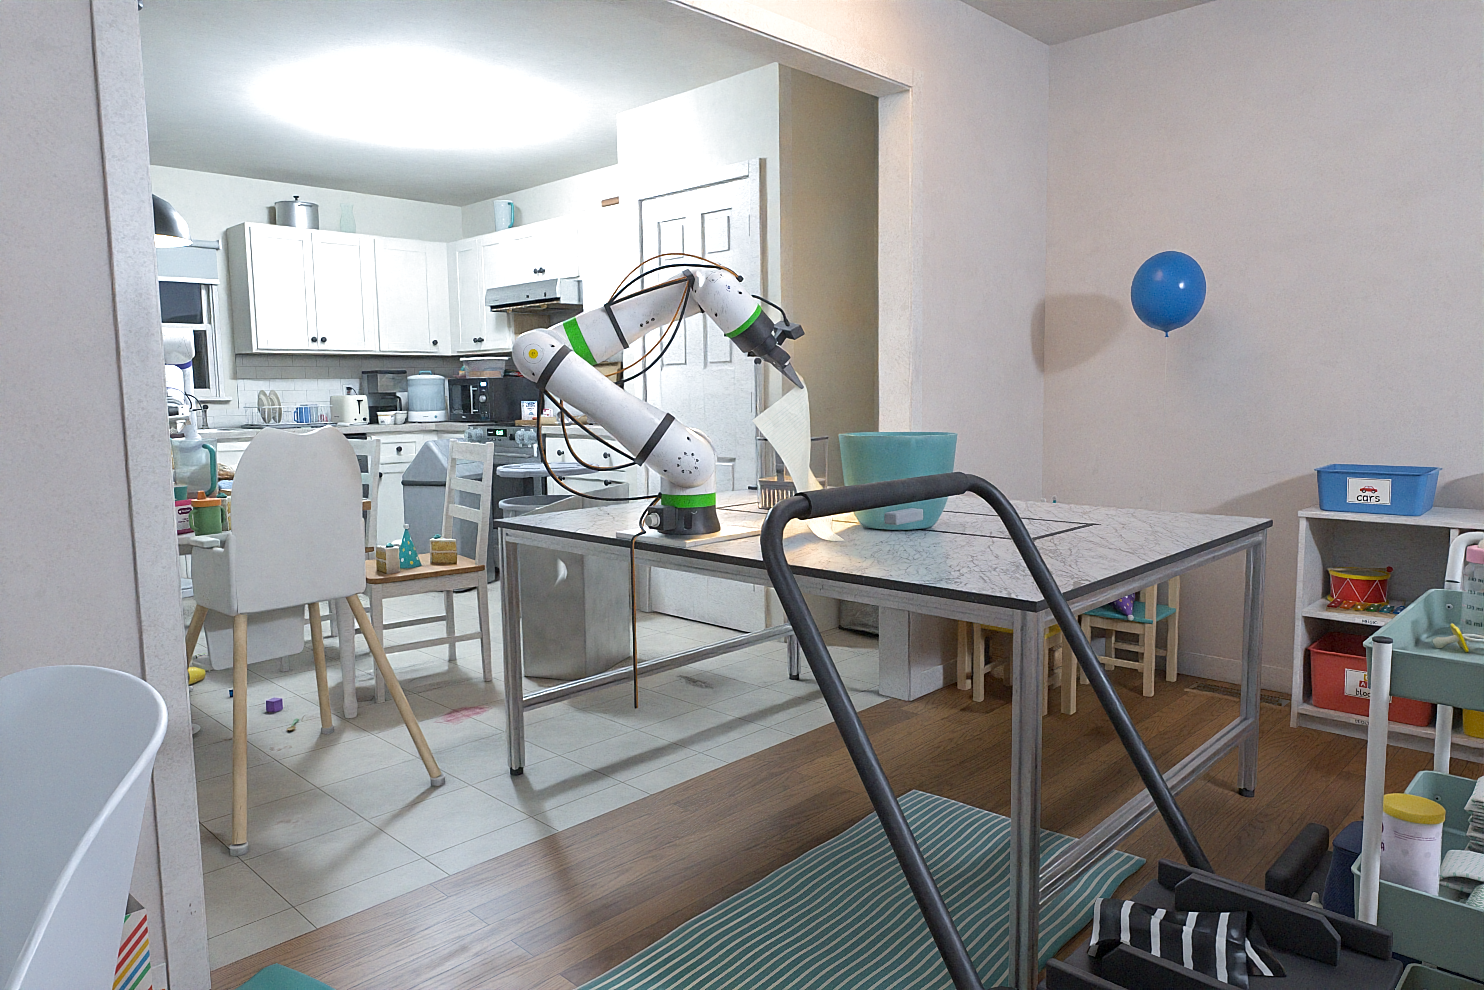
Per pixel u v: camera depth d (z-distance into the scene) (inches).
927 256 132.64
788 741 120.88
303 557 102.91
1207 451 141.57
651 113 180.42
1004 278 147.55
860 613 172.85
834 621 177.73
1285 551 135.45
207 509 107.06
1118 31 145.44
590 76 164.50
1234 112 135.33
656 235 182.25
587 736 123.70
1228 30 135.00
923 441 92.68
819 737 122.11
